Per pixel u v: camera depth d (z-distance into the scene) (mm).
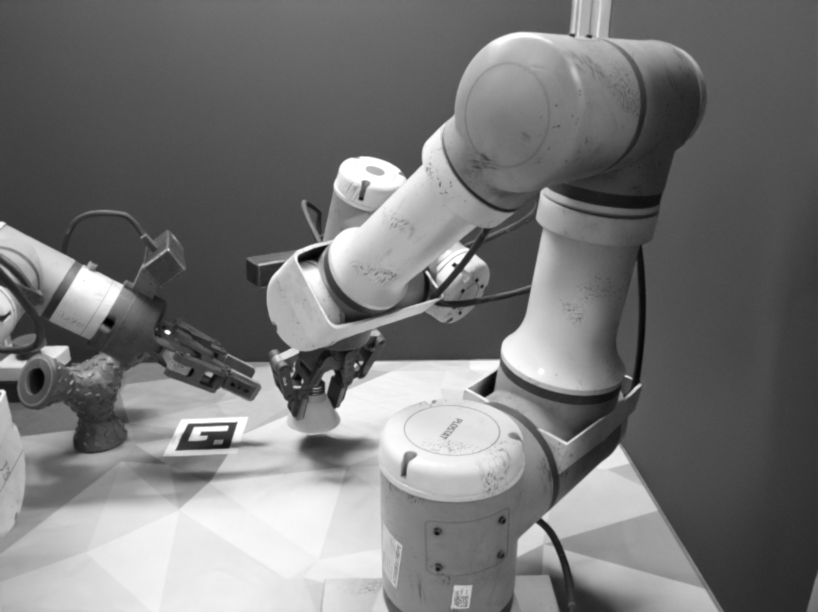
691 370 589
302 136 881
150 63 845
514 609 431
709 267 553
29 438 790
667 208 638
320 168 896
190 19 828
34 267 583
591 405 441
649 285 685
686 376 599
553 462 427
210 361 668
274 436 793
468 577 384
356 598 539
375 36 839
